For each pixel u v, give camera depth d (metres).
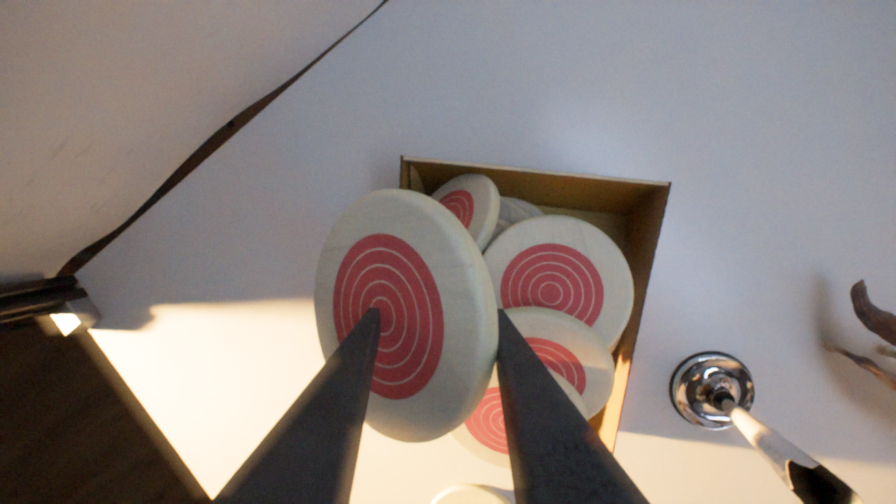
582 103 0.423
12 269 0.452
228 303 0.487
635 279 0.372
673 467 0.440
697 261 0.422
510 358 0.148
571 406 0.130
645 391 0.437
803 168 0.404
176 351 0.499
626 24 0.413
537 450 0.116
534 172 0.334
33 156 0.339
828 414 0.418
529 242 0.294
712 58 0.406
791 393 0.420
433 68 0.438
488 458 0.330
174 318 0.496
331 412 0.126
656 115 0.416
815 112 0.399
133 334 0.505
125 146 0.398
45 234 0.422
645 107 0.416
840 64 0.393
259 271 0.479
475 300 0.151
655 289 0.428
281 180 0.467
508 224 0.355
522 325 0.281
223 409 0.498
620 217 0.422
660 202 0.334
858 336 0.409
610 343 0.289
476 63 0.432
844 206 0.402
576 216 0.426
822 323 0.412
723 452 0.433
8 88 0.280
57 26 0.262
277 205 0.470
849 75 0.393
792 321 0.415
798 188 0.405
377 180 0.454
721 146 0.411
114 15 0.276
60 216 0.413
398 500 0.480
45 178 0.365
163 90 0.367
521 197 0.412
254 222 0.475
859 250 0.403
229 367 0.493
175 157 0.463
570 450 0.116
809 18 0.393
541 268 0.294
